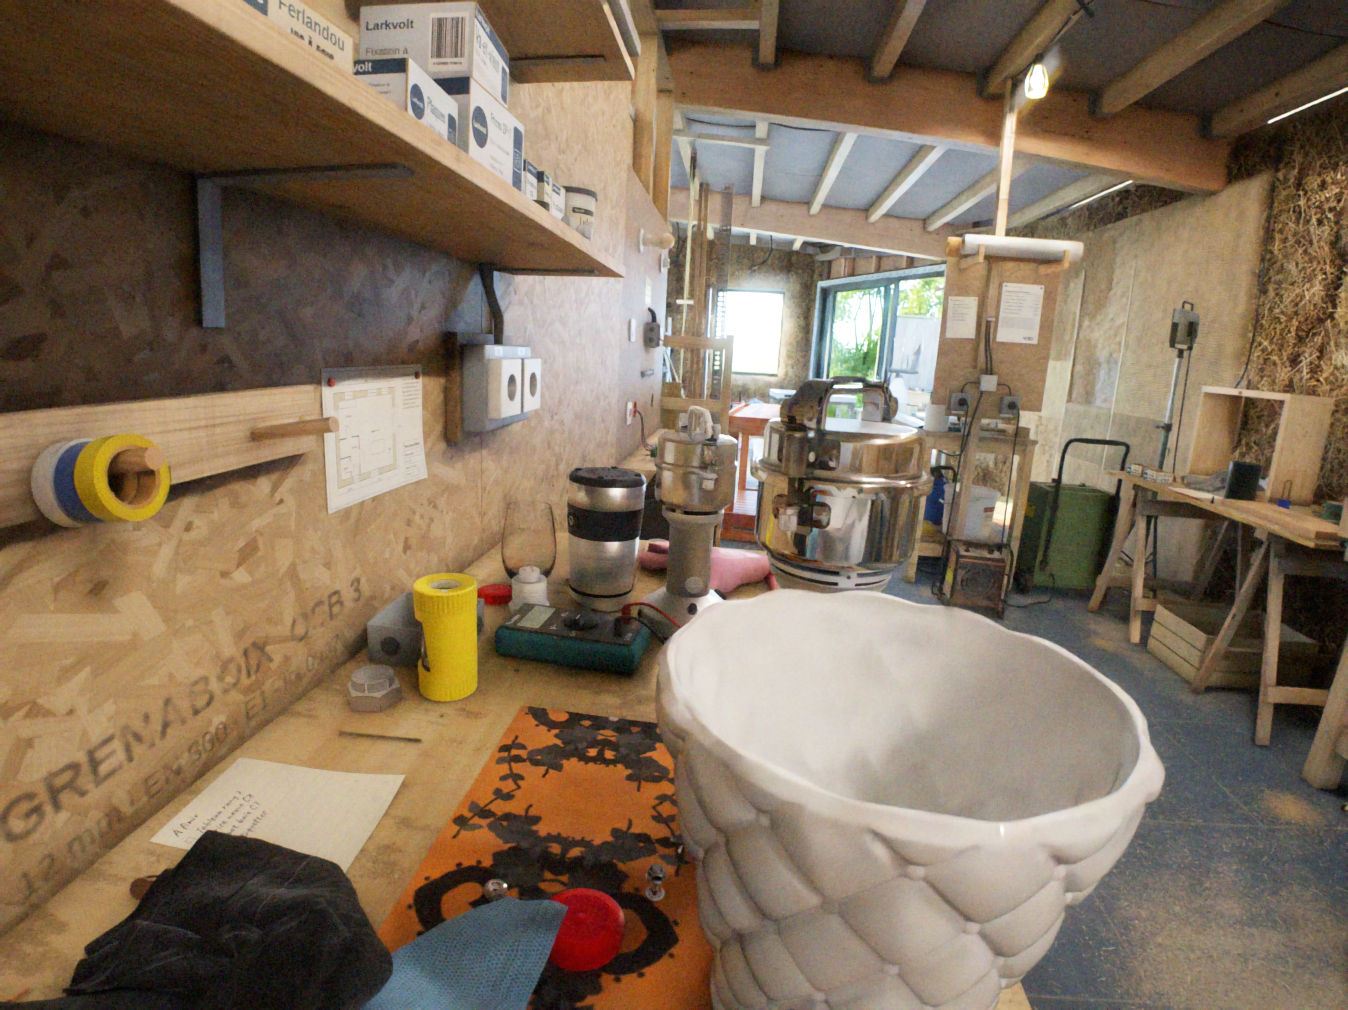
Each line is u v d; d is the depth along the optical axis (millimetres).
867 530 402
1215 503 2401
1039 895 187
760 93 3419
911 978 203
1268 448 2829
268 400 525
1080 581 3374
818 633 357
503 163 639
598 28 850
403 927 368
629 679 689
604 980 343
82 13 204
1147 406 3803
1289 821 1638
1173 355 3567
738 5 2959
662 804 493
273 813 453
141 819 436
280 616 590
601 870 421
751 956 235
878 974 209
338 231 628
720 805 214
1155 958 1237
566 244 757
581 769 532
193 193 448
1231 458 3061
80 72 255
